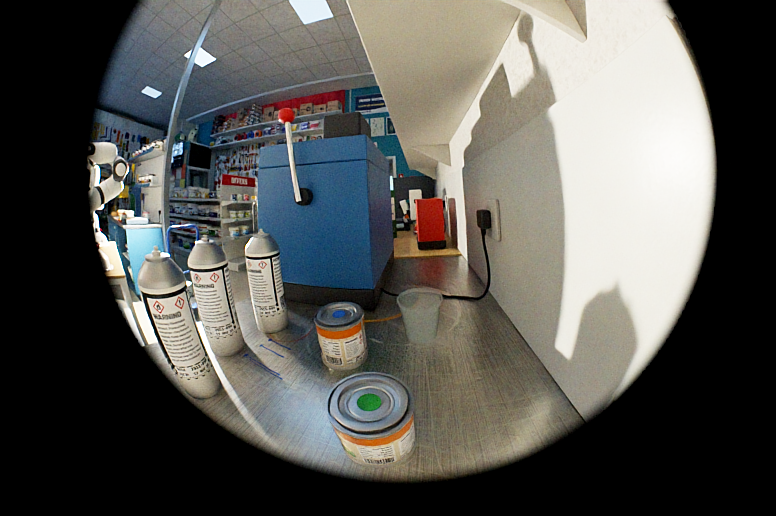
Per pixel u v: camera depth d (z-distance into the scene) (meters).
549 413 0.084
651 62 0.060
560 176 0.183
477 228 0.517
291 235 0.412
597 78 0.115
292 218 0.417
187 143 4.370
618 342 0.072
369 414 0.090
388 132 4.923
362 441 0.066
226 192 2.702
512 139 0.293
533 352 0.193
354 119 0.455
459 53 0.319
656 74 0.059
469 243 0.610
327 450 0.070
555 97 0.191
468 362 0.207
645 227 0.078
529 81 0.239
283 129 4.833
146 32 1.449
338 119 0.459
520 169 0.274
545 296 0.197
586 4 0.106
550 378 0.135
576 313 0.136
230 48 2.951
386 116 5.003
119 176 0.425
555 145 0.188
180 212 2.810
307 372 0.187
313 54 3.741
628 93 0.088
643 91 0.074
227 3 1.963
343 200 0.411
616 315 0.086
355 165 0.419
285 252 0.408
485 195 0.443
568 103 0.159
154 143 1.404
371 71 4.595
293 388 0.152
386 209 0.621
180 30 1.958
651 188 0.076
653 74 0.062
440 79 0.404
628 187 0.097
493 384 0.157
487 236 0.435
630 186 0.095
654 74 0.061
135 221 1.013
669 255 0.053
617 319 0.083
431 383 0.177
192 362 0.090
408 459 0.067
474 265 0.550
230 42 2.800
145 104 3.382
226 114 5.502
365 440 0.066
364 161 0.418
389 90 0.441
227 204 2.698
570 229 0.166
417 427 0.110
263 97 4.974
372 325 0.320
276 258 0.308
